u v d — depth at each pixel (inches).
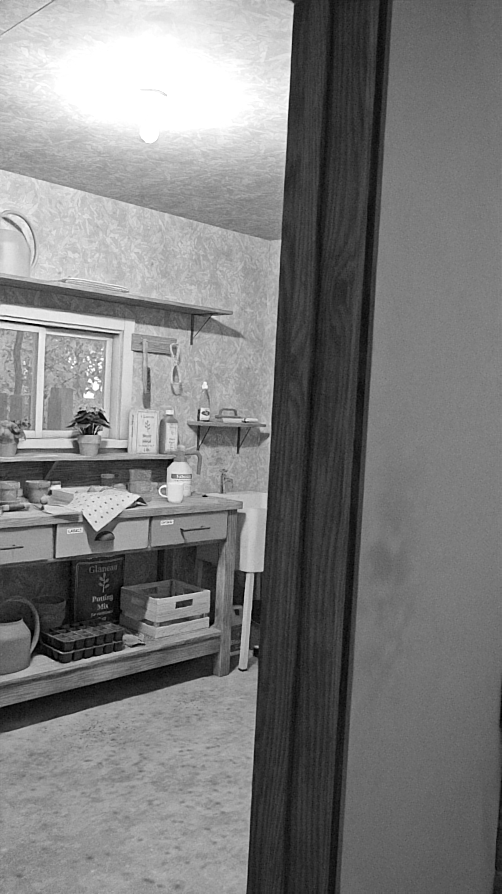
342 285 43.72
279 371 47.22
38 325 146.82
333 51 44.22
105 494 135.82
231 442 182.42
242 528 158.19
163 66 91.75
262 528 158.01
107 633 135.83
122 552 136.10
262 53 87.01
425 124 46.70
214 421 178.18
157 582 159.37
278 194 144.96
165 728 129.31
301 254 45.31
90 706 136.83
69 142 121.24
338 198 43.94
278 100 100.20
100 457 150.05
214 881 88.77
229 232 177.20
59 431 152.94
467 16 49.04
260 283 185.31
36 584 149.05
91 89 99.77
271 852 46.99
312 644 45.29
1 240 131.78
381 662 47.55
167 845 95.44
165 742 124.04
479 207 51.72
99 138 118.62
